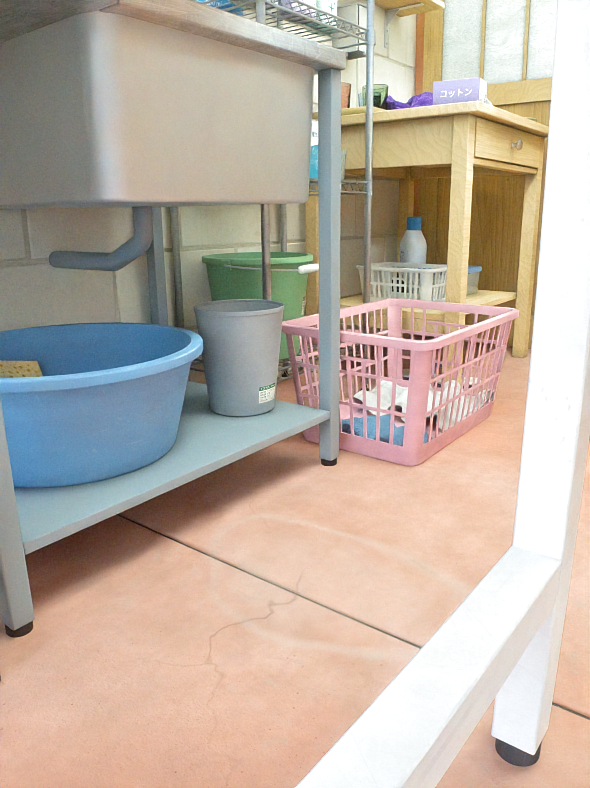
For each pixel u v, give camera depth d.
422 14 2.214
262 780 0.543
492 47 2.073
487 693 0.380
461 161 1.528
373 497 1.097
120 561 0.901
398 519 1.016
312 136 1.472
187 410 1.212
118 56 0.745
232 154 0.927
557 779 0.536
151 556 0.914
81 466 0.868
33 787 0.534
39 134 0.832
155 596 0.816
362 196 2.132
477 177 2.206
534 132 1.842
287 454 1.298
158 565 0.890
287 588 0.839
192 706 0.629
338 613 0.786
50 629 0.749
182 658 0.700
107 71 0.744
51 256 1.249
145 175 0.811
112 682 0.662
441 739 0.325
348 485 1.147
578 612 0.768
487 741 0.580
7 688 0.652
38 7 0.696
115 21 0.732
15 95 0.844
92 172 0.785
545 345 0.455
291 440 1.378
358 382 1.840
